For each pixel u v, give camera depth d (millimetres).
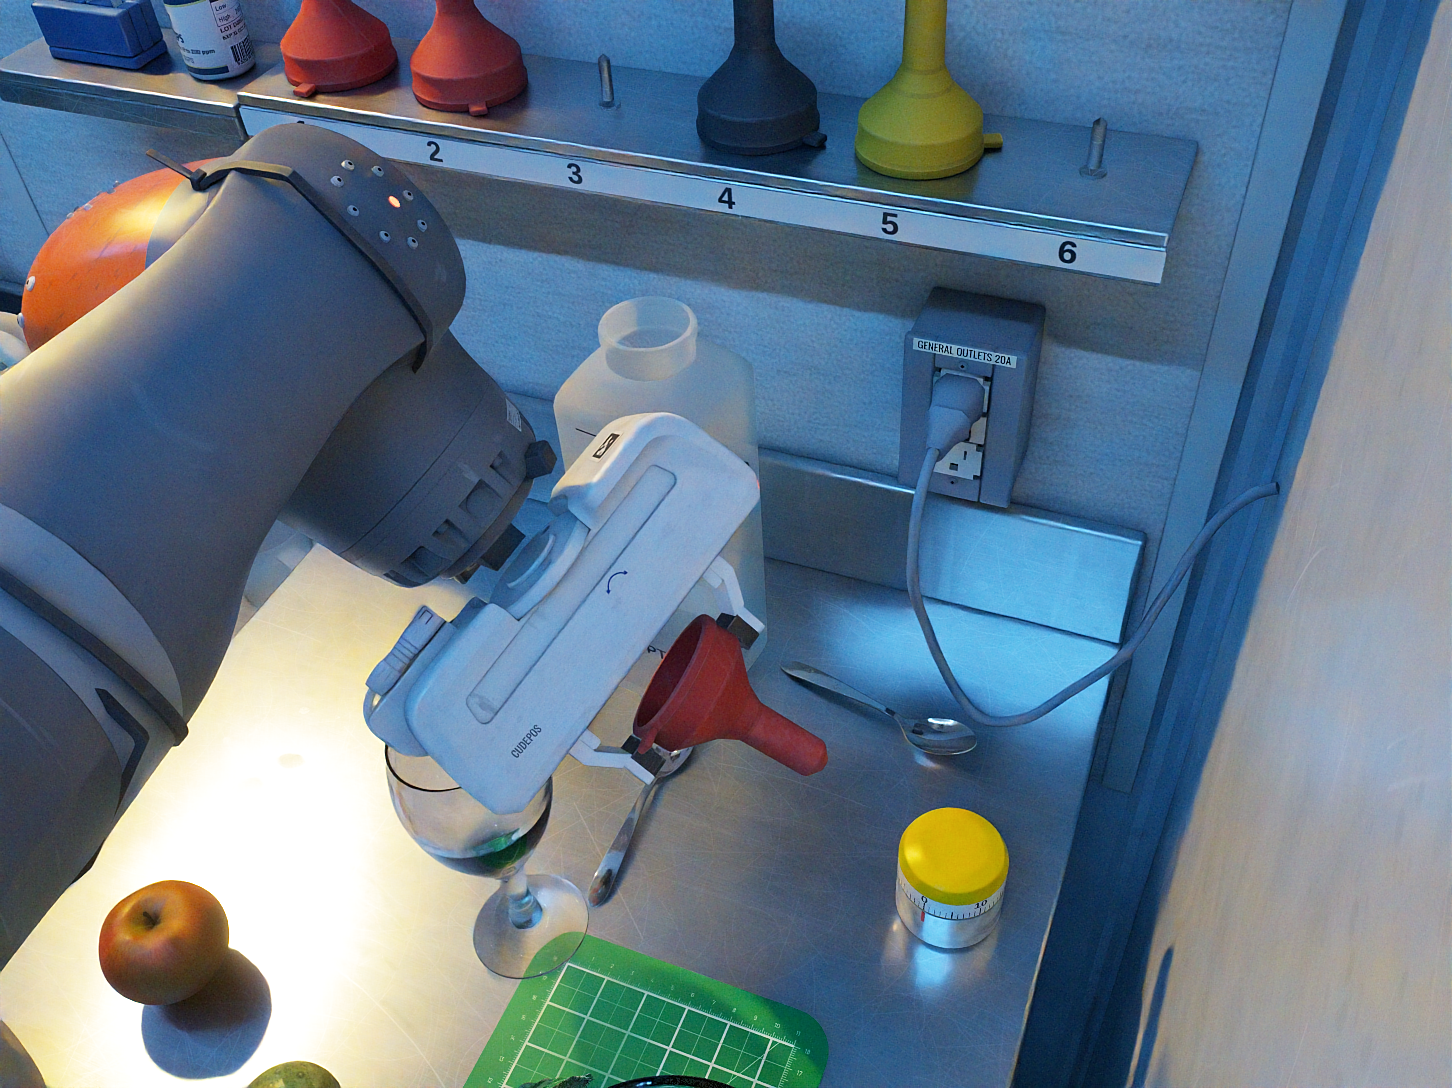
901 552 937
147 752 404
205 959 730
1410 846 225
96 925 799
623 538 608
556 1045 726
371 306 473
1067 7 657
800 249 816
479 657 580
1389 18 628
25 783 347
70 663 370
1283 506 640
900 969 751
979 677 903
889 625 942
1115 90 676
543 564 588
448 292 516
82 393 404
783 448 935
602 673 604
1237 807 514
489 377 575
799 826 824
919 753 860
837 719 883
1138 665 942
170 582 406
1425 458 298
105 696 378
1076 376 801
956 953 757
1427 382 320
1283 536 601
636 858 813
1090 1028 1355
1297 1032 284
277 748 890
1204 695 898
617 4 752
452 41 731
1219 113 664
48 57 866
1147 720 976
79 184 1036
